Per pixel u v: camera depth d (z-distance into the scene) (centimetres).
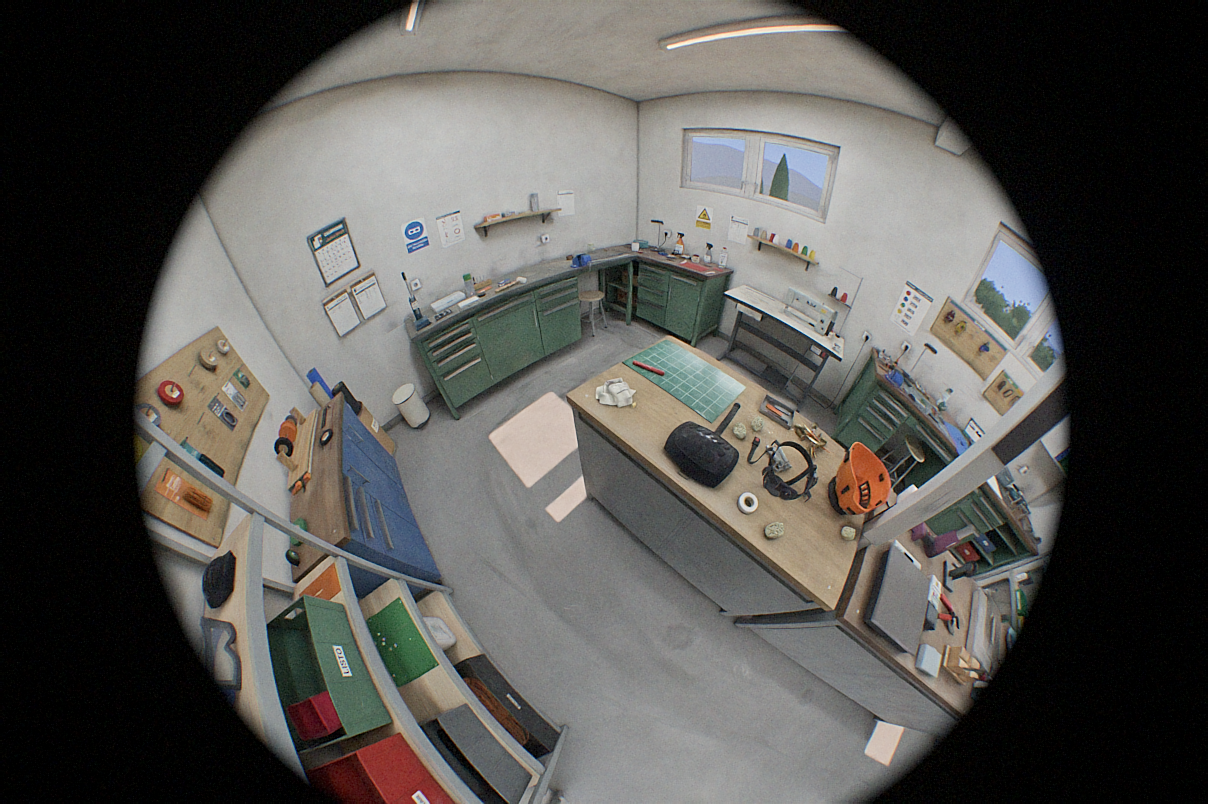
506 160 125.1
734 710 65.8
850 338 157.4
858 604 37.9
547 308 206.2
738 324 235.5
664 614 113.9
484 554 136.8
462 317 160.2
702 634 103.2
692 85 75.2
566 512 156.9
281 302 67.8
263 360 61.1
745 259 201.1
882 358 127.8
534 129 112.6
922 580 28.6
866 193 66.7
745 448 79.2
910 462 130.4
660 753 52.9
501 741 37.2
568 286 205.7
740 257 203.8
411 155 75.3
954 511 66.3
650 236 264.5
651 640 104.2
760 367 250.5
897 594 30.4
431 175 98.2
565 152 146.4
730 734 54.6
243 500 18.3
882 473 50.6
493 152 112.8
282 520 30.2
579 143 144.5
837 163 68.3
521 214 161.5
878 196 60.2
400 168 77.8
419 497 159.4
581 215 212.6
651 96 107.4
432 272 157.3
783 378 217.7
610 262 216.0
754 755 39.4
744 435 79.4
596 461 112.4
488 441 193.1
